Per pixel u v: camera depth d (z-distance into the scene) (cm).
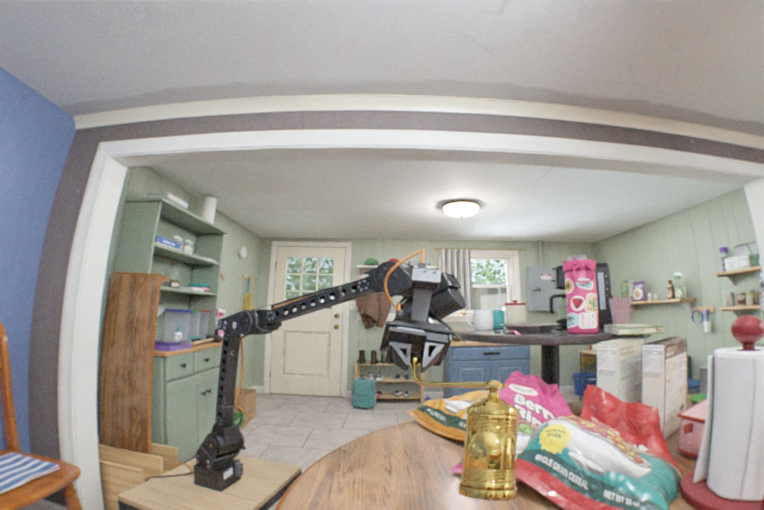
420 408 102.1
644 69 105.0
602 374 84.0
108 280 167.8
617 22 85.4
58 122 125.8
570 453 51.5
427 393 378.9
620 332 93.5
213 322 247.4
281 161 200.3
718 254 228.9
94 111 132.5
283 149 135.1
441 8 88.3
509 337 108.4
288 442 231.7
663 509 37.6
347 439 244.8
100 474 115.3
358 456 73.1
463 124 136.8
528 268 406.0
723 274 211.9
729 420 40.9
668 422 70.9
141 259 172.0
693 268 255.9
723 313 220.3
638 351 89.0
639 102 125.9
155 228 176.2
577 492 46.4
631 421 67.4
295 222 346.0
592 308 106.4
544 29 93.2
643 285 310.8
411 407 340.5
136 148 133.1
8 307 105.6
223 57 107.9
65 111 128.6
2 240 103.6
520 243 420.3
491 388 42.7
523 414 79.9
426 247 418.3
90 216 126.3
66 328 114.9
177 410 166.9
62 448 103.3
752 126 128.0
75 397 110.0
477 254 415.8
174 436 159.1
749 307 185.4
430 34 99.6
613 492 43.4
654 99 122.1
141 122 137.4
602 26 88.2
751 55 85.1
